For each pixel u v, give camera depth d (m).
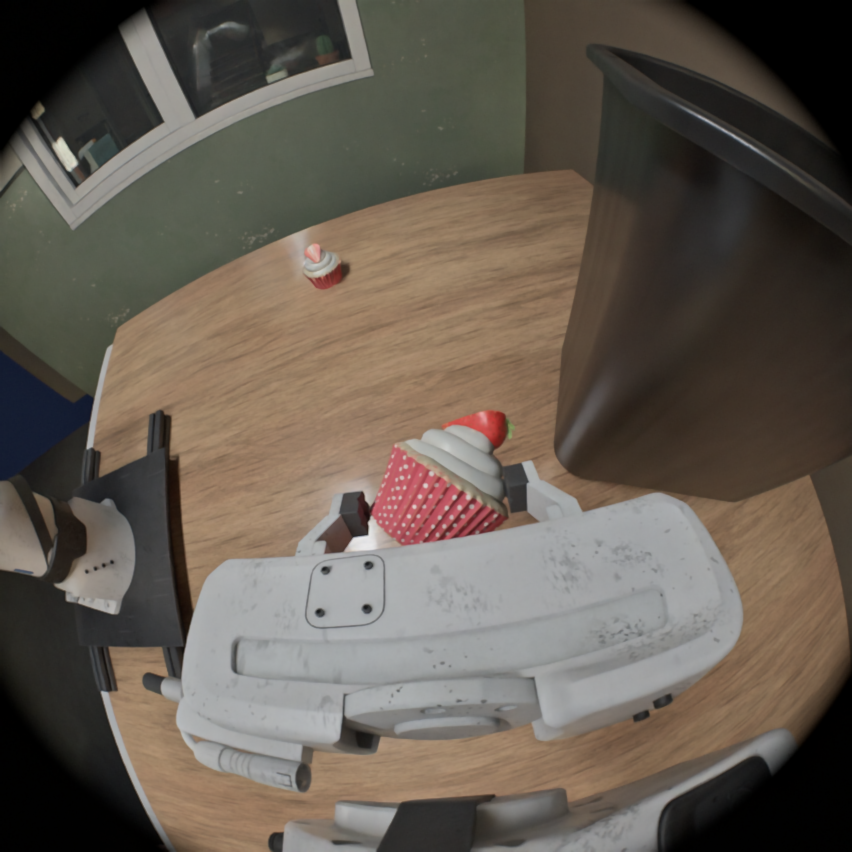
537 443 0.425
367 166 1.066
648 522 0.107
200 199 0.931
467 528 0.156
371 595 0.110
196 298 0.650
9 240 0.556
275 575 0.123
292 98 0.750
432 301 0.541
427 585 0.110
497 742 0.283
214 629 0.103
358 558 0.125
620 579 0.093
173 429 0.511
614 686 0.059
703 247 0.100
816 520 0.299
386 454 0.445
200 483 0.462
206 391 0.532
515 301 0.522
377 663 0.091
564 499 0.137
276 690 0.082
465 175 1.203
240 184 0.952
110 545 0.351
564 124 0.832
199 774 0.267
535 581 0.102
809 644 0.223
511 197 0.649
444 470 0.153
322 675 0.089
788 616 0.258
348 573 0.120
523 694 0.069
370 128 0.933
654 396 0.196
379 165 1.076
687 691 0.262
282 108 0.768
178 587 0.398
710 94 0.132
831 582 0.248
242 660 0.094
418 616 0.101
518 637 0.090
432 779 0.268
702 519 0.350
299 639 0.099
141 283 1.091
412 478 0.158
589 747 0.259
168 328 0.626
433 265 0.577
